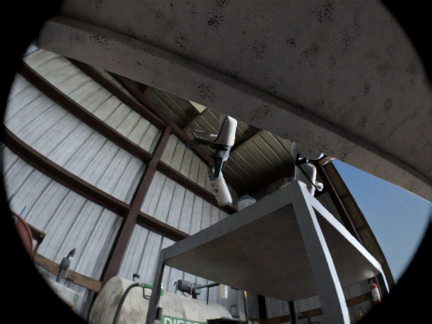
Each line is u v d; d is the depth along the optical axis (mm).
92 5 188
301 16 198
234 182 6402
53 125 3104
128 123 4574
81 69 4293
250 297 4232
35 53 3402
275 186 6255
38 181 2459
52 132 3007
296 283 795
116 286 1709
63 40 178
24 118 2697
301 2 189
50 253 2099
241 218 497
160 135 5237
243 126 5721
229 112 234
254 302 4223
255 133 5695
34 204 2266
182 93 219
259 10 197
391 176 303
